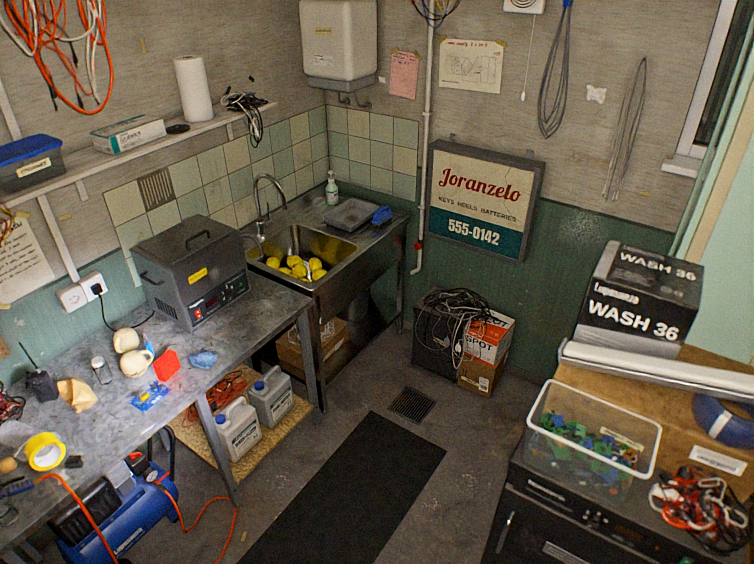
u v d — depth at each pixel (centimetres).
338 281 221.7
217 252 183.3
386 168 258.1
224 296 193.9
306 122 252.3
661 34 158.1
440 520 208.3
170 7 169.4
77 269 173.5
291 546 199.1
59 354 177.6
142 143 160.4
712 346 140.7
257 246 237.8
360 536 202.6
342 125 260.7
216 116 184.9
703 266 127.2
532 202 210.3
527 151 208.4
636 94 172.5
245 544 200.1
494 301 260.5
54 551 194.7
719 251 126.9
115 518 177.8
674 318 116.9
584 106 185.6
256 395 219.2
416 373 281.3
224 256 187.0
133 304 199.6
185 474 227.9
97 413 154.7
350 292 234.3
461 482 223.4
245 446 215.1
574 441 126.4
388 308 299.4
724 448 110.6
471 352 256.1
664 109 169.4
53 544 197.2
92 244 175.6
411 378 278.2
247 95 194.1
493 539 153.8
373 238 240.7
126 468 178.8
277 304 201.6
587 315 130.8
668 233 190.1
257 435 220.4
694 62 156.4
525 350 264.6
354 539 201.5
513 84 197.6
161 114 181.9
